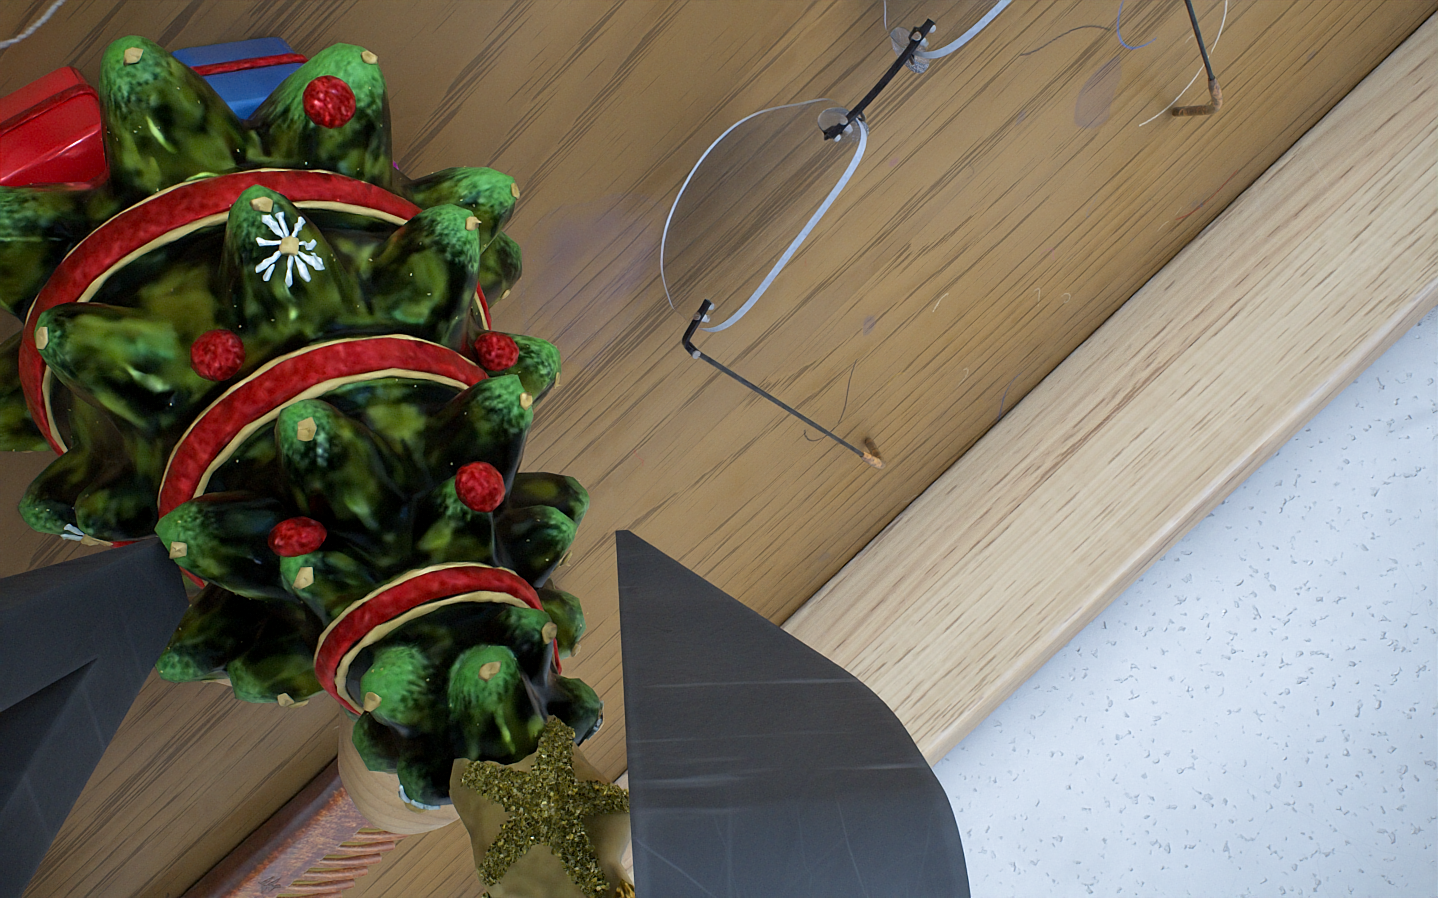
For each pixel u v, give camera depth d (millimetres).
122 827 302
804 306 320
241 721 301
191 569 138
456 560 140
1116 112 343
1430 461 369
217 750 303
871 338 346
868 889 69
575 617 152
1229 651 373
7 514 227
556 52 230
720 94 258
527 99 233
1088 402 406
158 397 148
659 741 82
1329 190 397
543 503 161
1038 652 383
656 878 69
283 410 134
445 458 147
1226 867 351
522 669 133
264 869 327
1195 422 387
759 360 324
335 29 203
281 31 198
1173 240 408
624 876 125
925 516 416
